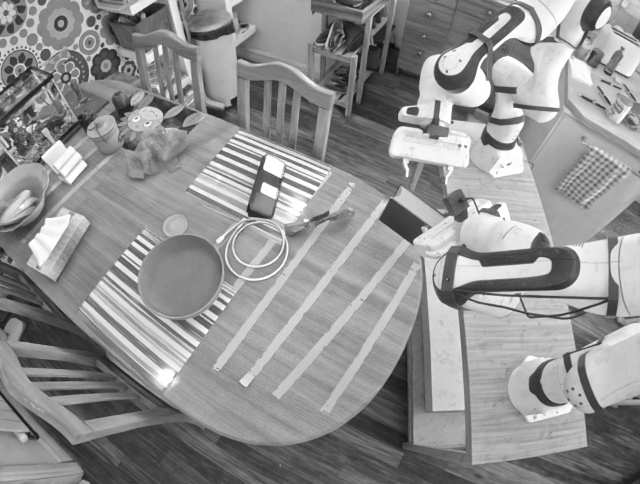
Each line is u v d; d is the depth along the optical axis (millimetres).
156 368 872
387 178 2151
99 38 1601
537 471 1335
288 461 1383
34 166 1084
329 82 2360
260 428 814
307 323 956
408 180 2149
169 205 1129
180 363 884
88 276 992
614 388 474
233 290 994
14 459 955
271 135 2299
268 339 930
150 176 1187
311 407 846
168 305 941
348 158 2218
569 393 539
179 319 873
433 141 838
